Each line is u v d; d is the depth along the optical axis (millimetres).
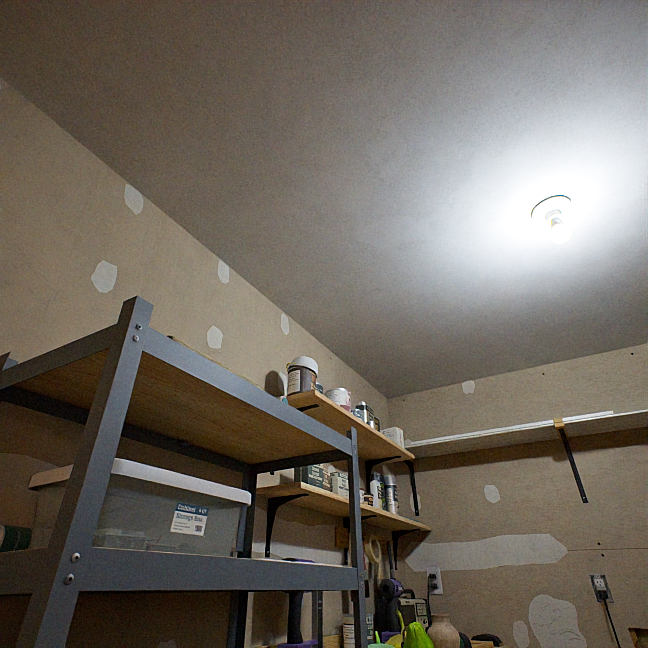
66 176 1118
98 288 1104
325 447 1257
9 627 764
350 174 1278
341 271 1665
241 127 1148
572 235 1509
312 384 1571
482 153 1223
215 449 1264
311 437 1175
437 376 2489
